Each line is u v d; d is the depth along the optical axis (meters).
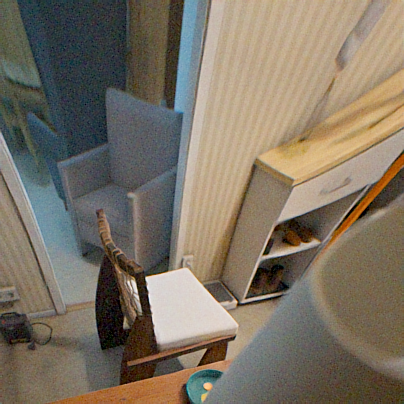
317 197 1.497
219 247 1.939
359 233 0.151
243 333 1.846
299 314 0.123
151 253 2.204
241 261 1.855
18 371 1.653
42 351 1.758
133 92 4.230
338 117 1.621
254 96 1.456
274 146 1.607
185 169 1.502
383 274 0.190
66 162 2.022
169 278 1.433
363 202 1.449
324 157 1.441
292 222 1.876
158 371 1.643
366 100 1.629
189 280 1.424
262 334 0.160
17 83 3.459
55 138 2.560
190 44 2.709
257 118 1.504
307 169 1.414
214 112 1.420
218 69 1.362
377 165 1.522
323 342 0.107
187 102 1.418
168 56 3.233
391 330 0.226
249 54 1.385
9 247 1.542
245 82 1.419
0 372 1.649
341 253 0.161
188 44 2.738
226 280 2.096
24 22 2.245
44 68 2.268
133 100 2.013
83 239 2.348
